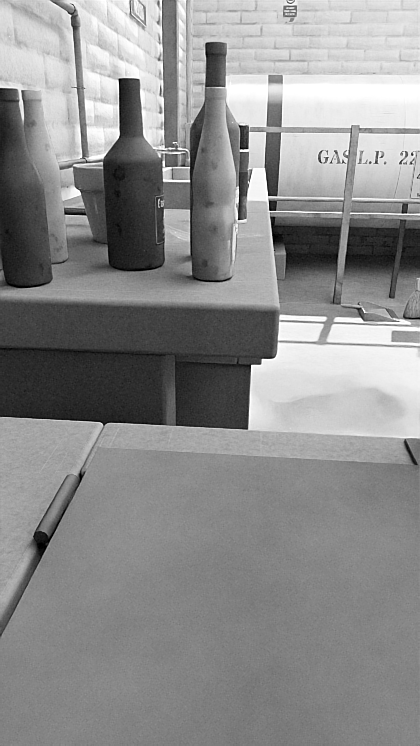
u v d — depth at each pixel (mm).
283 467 469
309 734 261
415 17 4230
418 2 4191
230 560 366
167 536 388
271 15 4307
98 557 368
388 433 2023
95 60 1874
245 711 271
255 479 452
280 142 3638
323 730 263
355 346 2845
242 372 1587
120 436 525
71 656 298
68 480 435
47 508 424
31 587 343
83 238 1039
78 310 671
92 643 306
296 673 290
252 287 723
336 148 3621
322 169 3681
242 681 286
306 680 287
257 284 738
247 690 281
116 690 281
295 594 340
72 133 1679
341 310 3420
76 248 950
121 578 351
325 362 2643
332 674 290
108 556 369
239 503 423
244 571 357
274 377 2475
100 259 871
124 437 524
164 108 3084
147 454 486
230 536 388
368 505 422
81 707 272
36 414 746
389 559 369
